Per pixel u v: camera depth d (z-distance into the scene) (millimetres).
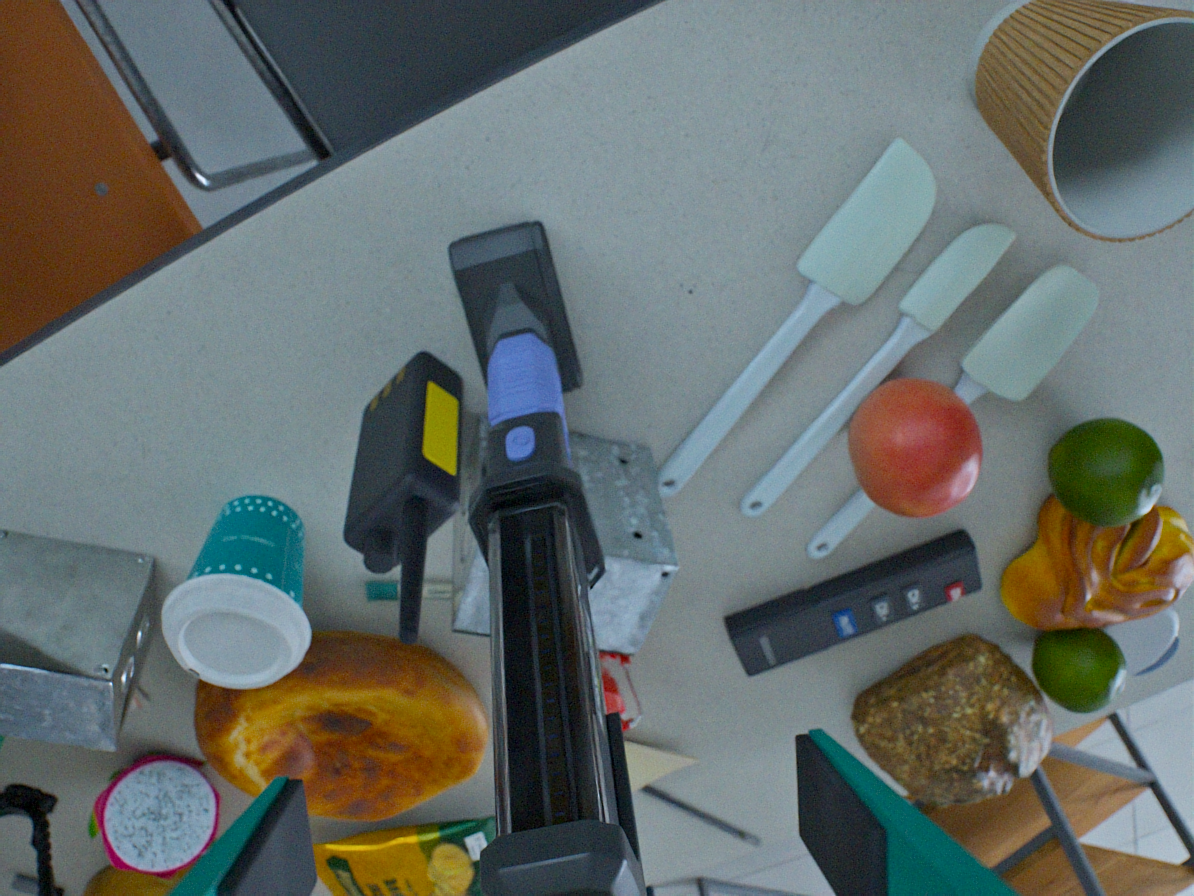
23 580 540
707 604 671
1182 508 672
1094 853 1581
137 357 508
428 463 446
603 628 519
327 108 721
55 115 695
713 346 545
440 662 649
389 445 469
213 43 1082
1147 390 599
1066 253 530
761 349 549
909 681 713
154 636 637
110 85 706
